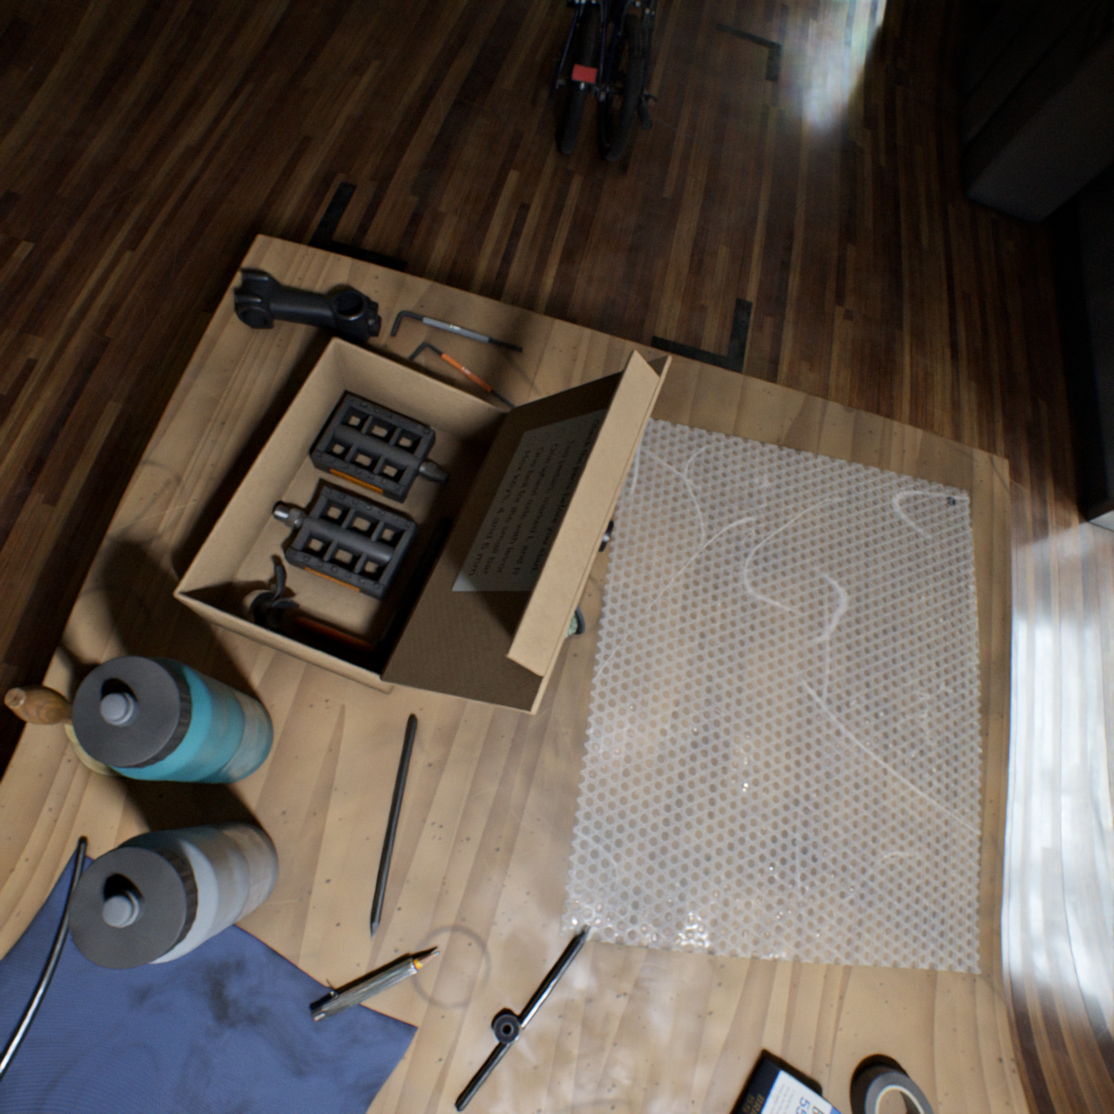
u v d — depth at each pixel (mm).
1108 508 1808
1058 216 2294
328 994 501
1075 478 1919
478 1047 506
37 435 1462
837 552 700
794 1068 534
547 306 1796
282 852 530
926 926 590
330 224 1770
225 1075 471
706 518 688
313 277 705
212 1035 478
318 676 578
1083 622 1758
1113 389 1888
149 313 1604
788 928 572
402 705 581
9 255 1595
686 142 2092
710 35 2325
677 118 2126
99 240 1649
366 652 570
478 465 661
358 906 527
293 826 538
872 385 1889
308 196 1790
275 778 547
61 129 1740
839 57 2417
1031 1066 1373
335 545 590
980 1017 571
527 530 466
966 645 690
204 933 358
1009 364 2019
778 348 1876
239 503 538
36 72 1781
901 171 2242
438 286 727
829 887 589
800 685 646
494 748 582
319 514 596
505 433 572
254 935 507
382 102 1950
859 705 649
